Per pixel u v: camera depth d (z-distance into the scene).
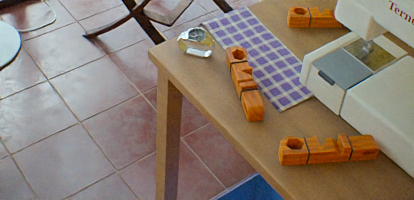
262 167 1.099
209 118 1.203
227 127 1.166
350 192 1.063
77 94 2.251
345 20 1.165
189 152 2.068
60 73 2.333
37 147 2.047
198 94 1.231
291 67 1.308
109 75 2.340
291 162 1.100
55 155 2.025
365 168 1.107
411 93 1.160
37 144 2.057
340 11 1.168
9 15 2.593
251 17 1.438
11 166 1.980
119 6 2.686
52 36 2.501
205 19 2.649
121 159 2.028
